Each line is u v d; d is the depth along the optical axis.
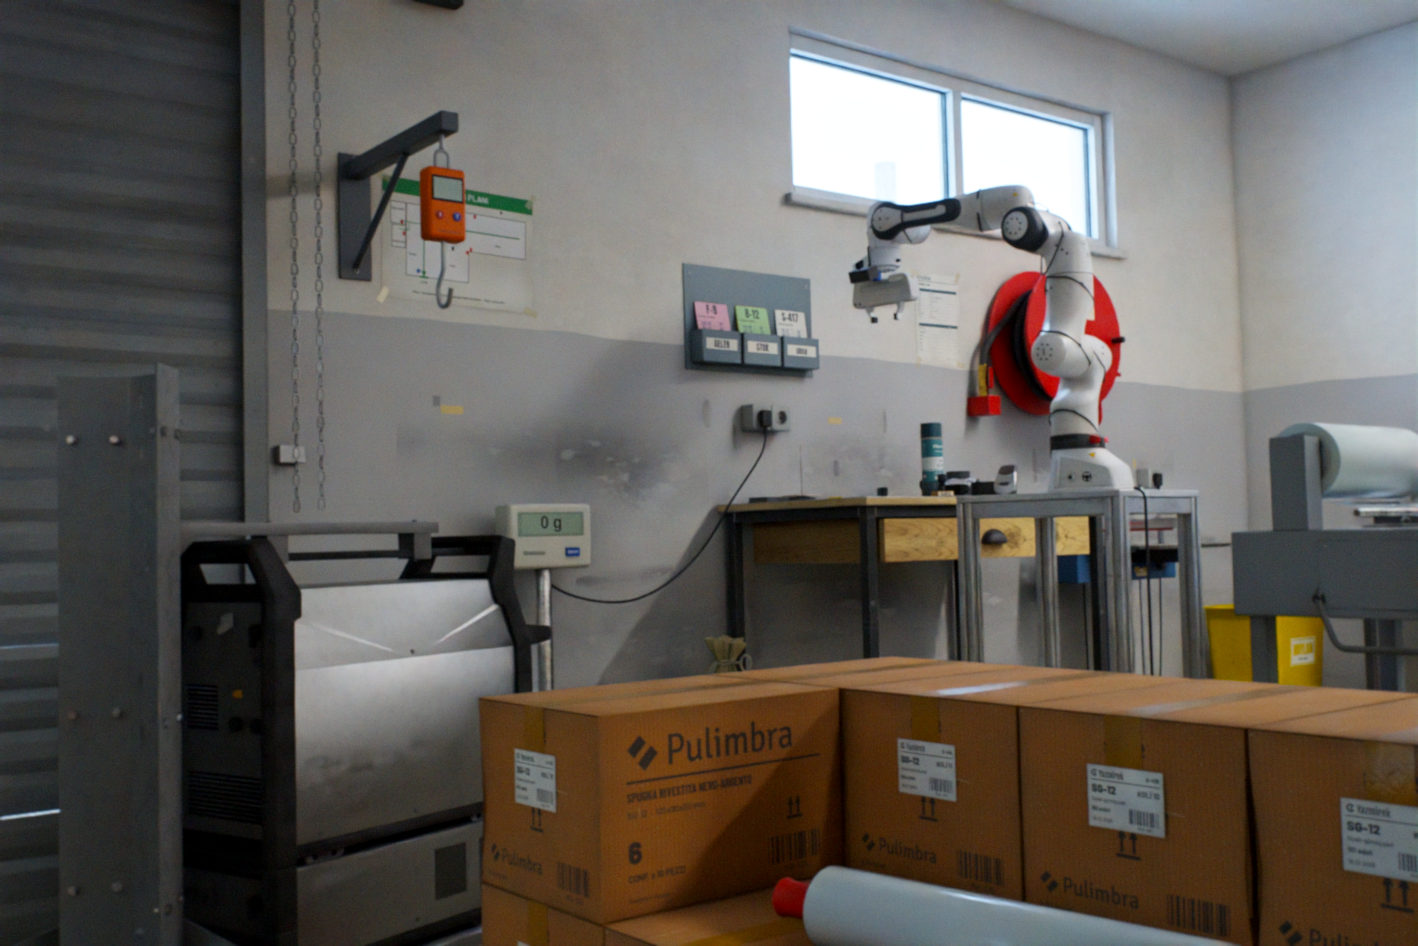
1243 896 1.475
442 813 2.579
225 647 2.400
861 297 3.838
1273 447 2.998
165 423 2.188
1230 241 5.678
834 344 4.304
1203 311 5.535
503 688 2.728
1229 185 5.694
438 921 2.560
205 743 2.424
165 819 2.146
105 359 2.956
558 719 1.772
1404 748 1.338
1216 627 5.156
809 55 4.383
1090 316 4.771
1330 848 1.398
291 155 3.272
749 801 1.838
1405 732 1.403
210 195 3.113
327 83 3.336
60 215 2.919
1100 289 4.813
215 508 3.067
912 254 4.536
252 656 2.340
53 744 2.835
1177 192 5.467
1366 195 5.284
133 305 3.000
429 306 3.470
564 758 1.760
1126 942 1.283
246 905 2.342
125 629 2.315
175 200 3.066
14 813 2.789
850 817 1.933
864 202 4.478
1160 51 5.403
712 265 4.026
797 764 1.893
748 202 4.121
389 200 3.224
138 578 2.308
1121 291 5.213
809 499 3.791
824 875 1.552
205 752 2.424
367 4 3.409
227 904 2.370
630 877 1.718
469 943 2.602
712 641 3.635
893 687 1.934
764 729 1.860
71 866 2.273
